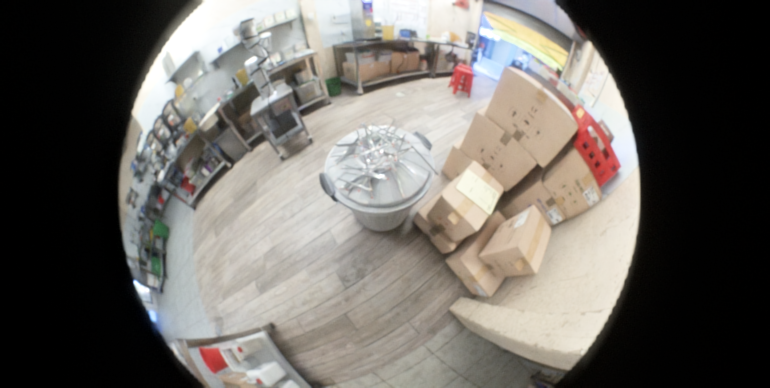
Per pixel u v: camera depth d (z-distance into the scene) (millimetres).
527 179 696
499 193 596
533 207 445
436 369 464
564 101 392
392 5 1122
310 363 496
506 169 648
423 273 831
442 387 346
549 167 449
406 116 1563
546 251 420
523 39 1355
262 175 1258
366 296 778
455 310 627
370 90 1951
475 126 682
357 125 1505
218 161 1180
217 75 678
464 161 904
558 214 408
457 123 1513
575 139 218
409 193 502
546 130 335
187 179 893
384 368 507
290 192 1143
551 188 416
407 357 548
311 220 1023
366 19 1053
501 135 571
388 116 1575
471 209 567
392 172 514
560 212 394
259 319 625
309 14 776
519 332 176
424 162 554
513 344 174
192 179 922
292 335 606
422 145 611
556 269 272
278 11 499
